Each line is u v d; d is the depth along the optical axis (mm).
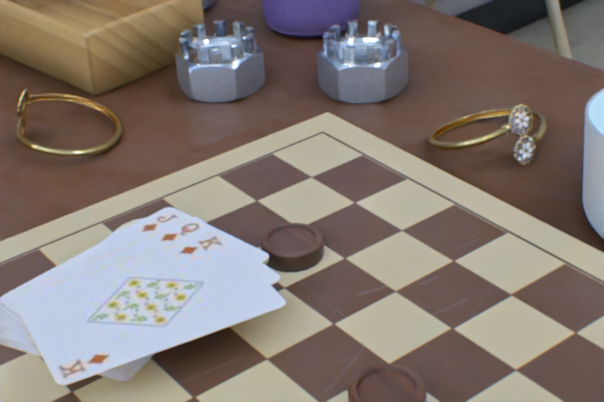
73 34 620
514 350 389
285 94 620
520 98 598
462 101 599
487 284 426
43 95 594
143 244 435
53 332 387
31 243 472
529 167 530
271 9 687
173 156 561
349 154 527
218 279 410
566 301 413
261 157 529
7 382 390
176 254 427
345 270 440
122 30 629
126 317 392
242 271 413
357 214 477
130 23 632
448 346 394
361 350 394
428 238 457
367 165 516
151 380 387
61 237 475
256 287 403
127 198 502
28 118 612
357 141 538
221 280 409
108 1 735
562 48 1911
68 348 378
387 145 532
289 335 405
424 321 407
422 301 418
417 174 505
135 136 584
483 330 401
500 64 639
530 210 495
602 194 453
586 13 2617
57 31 632
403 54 606
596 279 424
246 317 386
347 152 528
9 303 405
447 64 644
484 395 369
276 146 538
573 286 421
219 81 609
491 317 407
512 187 514
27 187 541
